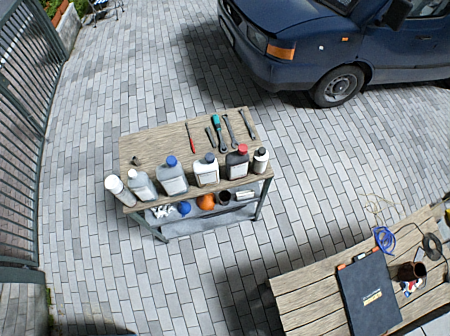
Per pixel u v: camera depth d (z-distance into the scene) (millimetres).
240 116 1364
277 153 2232
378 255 1227
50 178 2168
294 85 2049
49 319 1510
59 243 1857
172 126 1344
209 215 1768
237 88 2614
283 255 1819
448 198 1844
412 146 2248
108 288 1699
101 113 2525
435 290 1087
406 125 2386
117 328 1540
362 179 2088
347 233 1868
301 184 2087
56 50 2738
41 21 2323
